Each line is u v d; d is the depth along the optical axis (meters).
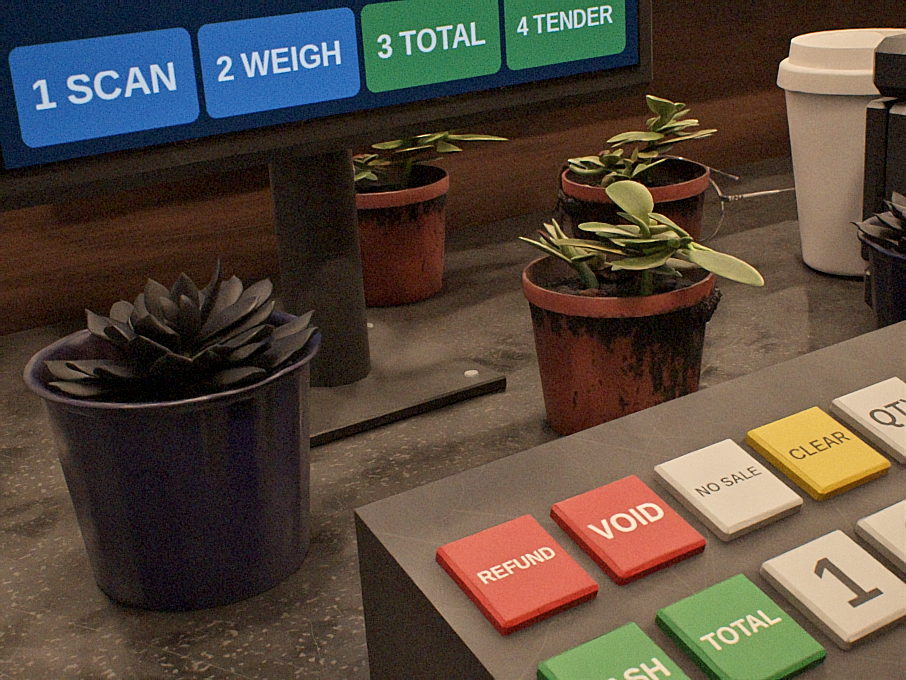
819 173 0.729
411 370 0.634
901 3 1.101
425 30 0.559
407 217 0.733
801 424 0.416
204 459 0.425
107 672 0.415
